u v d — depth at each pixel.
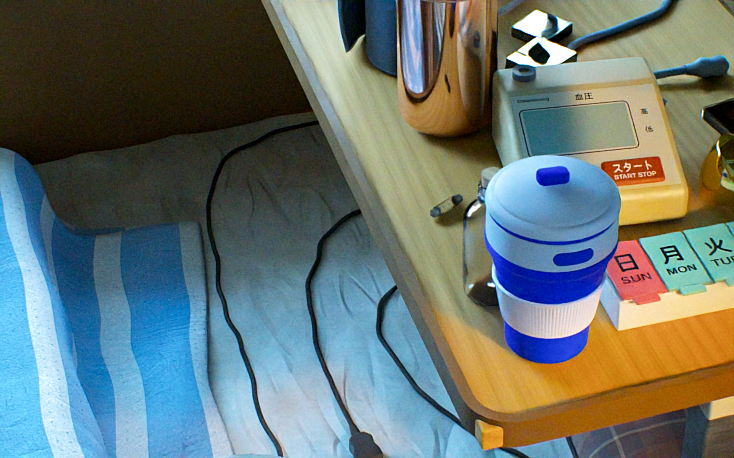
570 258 1.028
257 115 2.119
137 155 1.966
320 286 1.757
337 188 1.899
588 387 1.083
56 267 1.729
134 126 2.076
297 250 1.809
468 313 1.147
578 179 1.047
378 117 1.346
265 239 1.826
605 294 1.138
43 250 1.667
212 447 1.548
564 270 1.033
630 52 1.418
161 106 2.070
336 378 1.638
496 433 1.057
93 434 1.416
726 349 1.108
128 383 1.620
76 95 2.026
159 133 2.093
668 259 1.141
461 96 1.285
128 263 1.776
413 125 1.315
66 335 1.529
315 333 1.685
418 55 1.270
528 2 1.491
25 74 1.988
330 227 1.840
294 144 1.965
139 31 1.999
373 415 1.600
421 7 1.242
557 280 1.037
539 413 1.058
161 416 1.563
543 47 1.326
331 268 1.780
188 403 1.569
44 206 1.768
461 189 1.264
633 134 1.228
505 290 1.071
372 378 1.636
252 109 2.111
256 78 2.086
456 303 1.156
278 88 2.104
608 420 1.075
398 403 1.609
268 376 1.643
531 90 1.248
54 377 1.430
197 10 2.005
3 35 1.949
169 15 1.998
